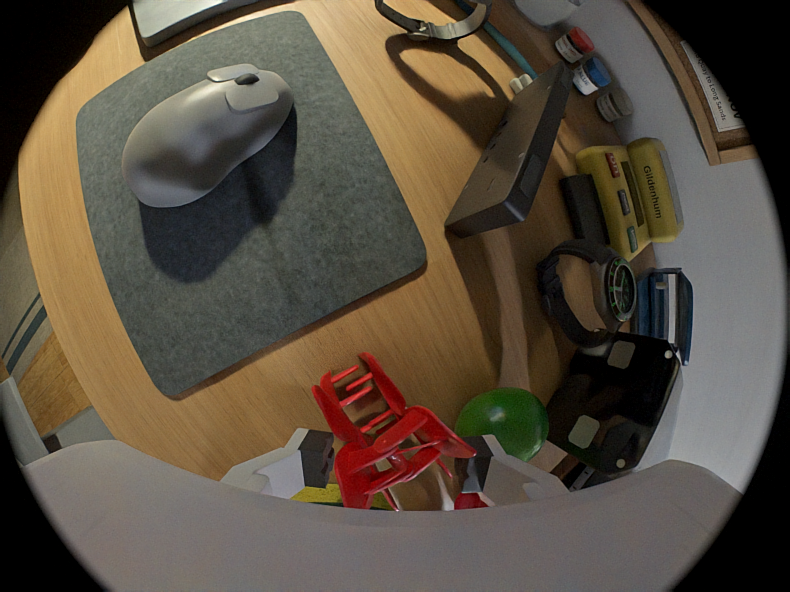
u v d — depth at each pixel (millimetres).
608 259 119
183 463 116
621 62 155
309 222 126
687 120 130
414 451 159
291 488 74
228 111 82
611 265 113
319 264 130
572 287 190
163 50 83
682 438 287
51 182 71
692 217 187
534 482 60
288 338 131
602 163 157
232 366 124
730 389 182
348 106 124
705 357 224
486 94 152
